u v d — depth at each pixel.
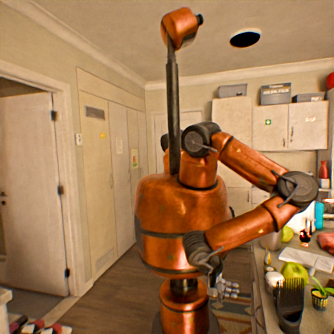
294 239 1.262
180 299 0.897
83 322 1.873
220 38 2.289
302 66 3.087
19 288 2.376
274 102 3.047
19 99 2.109
